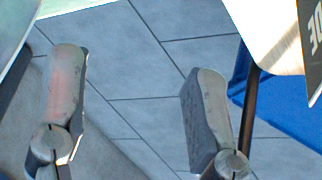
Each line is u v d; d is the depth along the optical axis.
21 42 0.363
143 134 2.245
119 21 1.626
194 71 0.187
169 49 1.681
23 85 1.942
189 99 0.186
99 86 1.997
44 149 0.147
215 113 0.176
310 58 0.190
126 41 1.705
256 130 1.970
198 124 0.175
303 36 0.200
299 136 1.291
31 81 1.978
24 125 1.935
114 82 1.943
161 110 2.029
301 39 0.202
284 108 1.204
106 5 1.576
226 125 0.176
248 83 0.883
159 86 1.885
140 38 1.672
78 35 1.747
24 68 1.838
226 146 0.169
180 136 2.171
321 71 0.178
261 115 1.255
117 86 1.962
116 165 2.406
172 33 1.608
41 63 1.964
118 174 2.416
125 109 2.098
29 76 1.970
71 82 0.165
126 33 1.669
